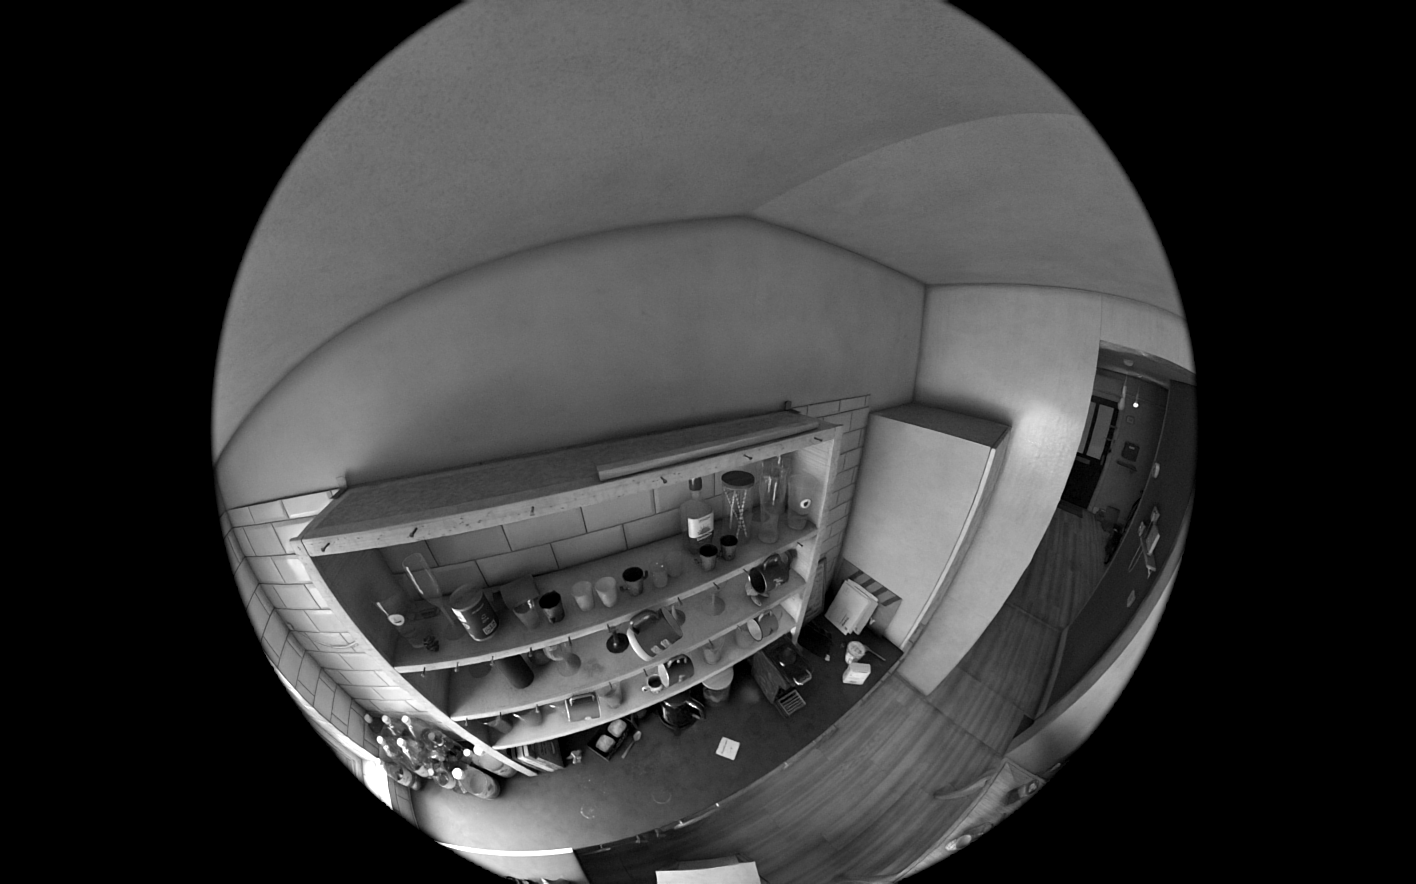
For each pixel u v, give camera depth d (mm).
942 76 116
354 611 281
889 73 138
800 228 730
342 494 351
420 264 304
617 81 142
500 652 433
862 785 891
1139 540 618
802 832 680
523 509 402
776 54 131
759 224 695
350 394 356
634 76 141
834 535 1368
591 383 612
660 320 648
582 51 98
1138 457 1739
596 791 581
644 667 645
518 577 629
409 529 314
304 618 280
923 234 634
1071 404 715
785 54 131
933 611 1315
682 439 666
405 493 391
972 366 1110
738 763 723
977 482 808
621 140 234
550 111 153
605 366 616
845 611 1311
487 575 586
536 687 547
